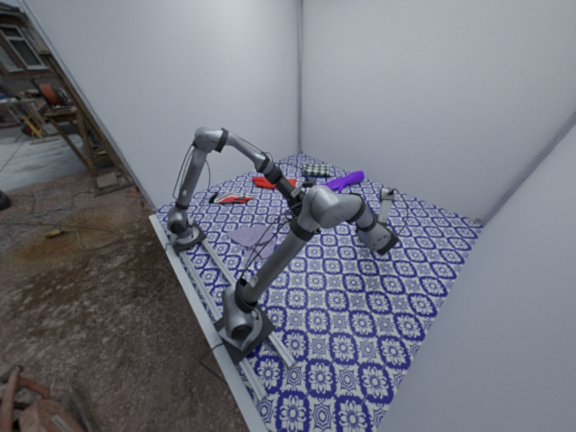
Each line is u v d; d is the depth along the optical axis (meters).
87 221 2.101
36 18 0.572
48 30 0.604
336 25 0.964
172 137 0.949
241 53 0.976
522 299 0.237
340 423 0.421
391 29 0.814
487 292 0.347
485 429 0.165
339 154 1.298
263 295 0.649
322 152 1.404
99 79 0.714
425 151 0.916
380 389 0.460
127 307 1.355
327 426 0.418
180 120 0.938
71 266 1.643
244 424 0.907
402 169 1.032
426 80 0.802
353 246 0.799
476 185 0.832
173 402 0.970
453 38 0.698
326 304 0.618
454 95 0.760
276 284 0.678
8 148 4.023
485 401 0.185
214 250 0.808
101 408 0.967
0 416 0.634
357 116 1.088
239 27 0.920
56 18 0.603
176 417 0.932
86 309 1.351
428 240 0.811
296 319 0.586
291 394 0.458
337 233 0.860
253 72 1.057
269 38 1.030
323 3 0.965
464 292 0.475
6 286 1.517
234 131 1.142
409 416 0.311
